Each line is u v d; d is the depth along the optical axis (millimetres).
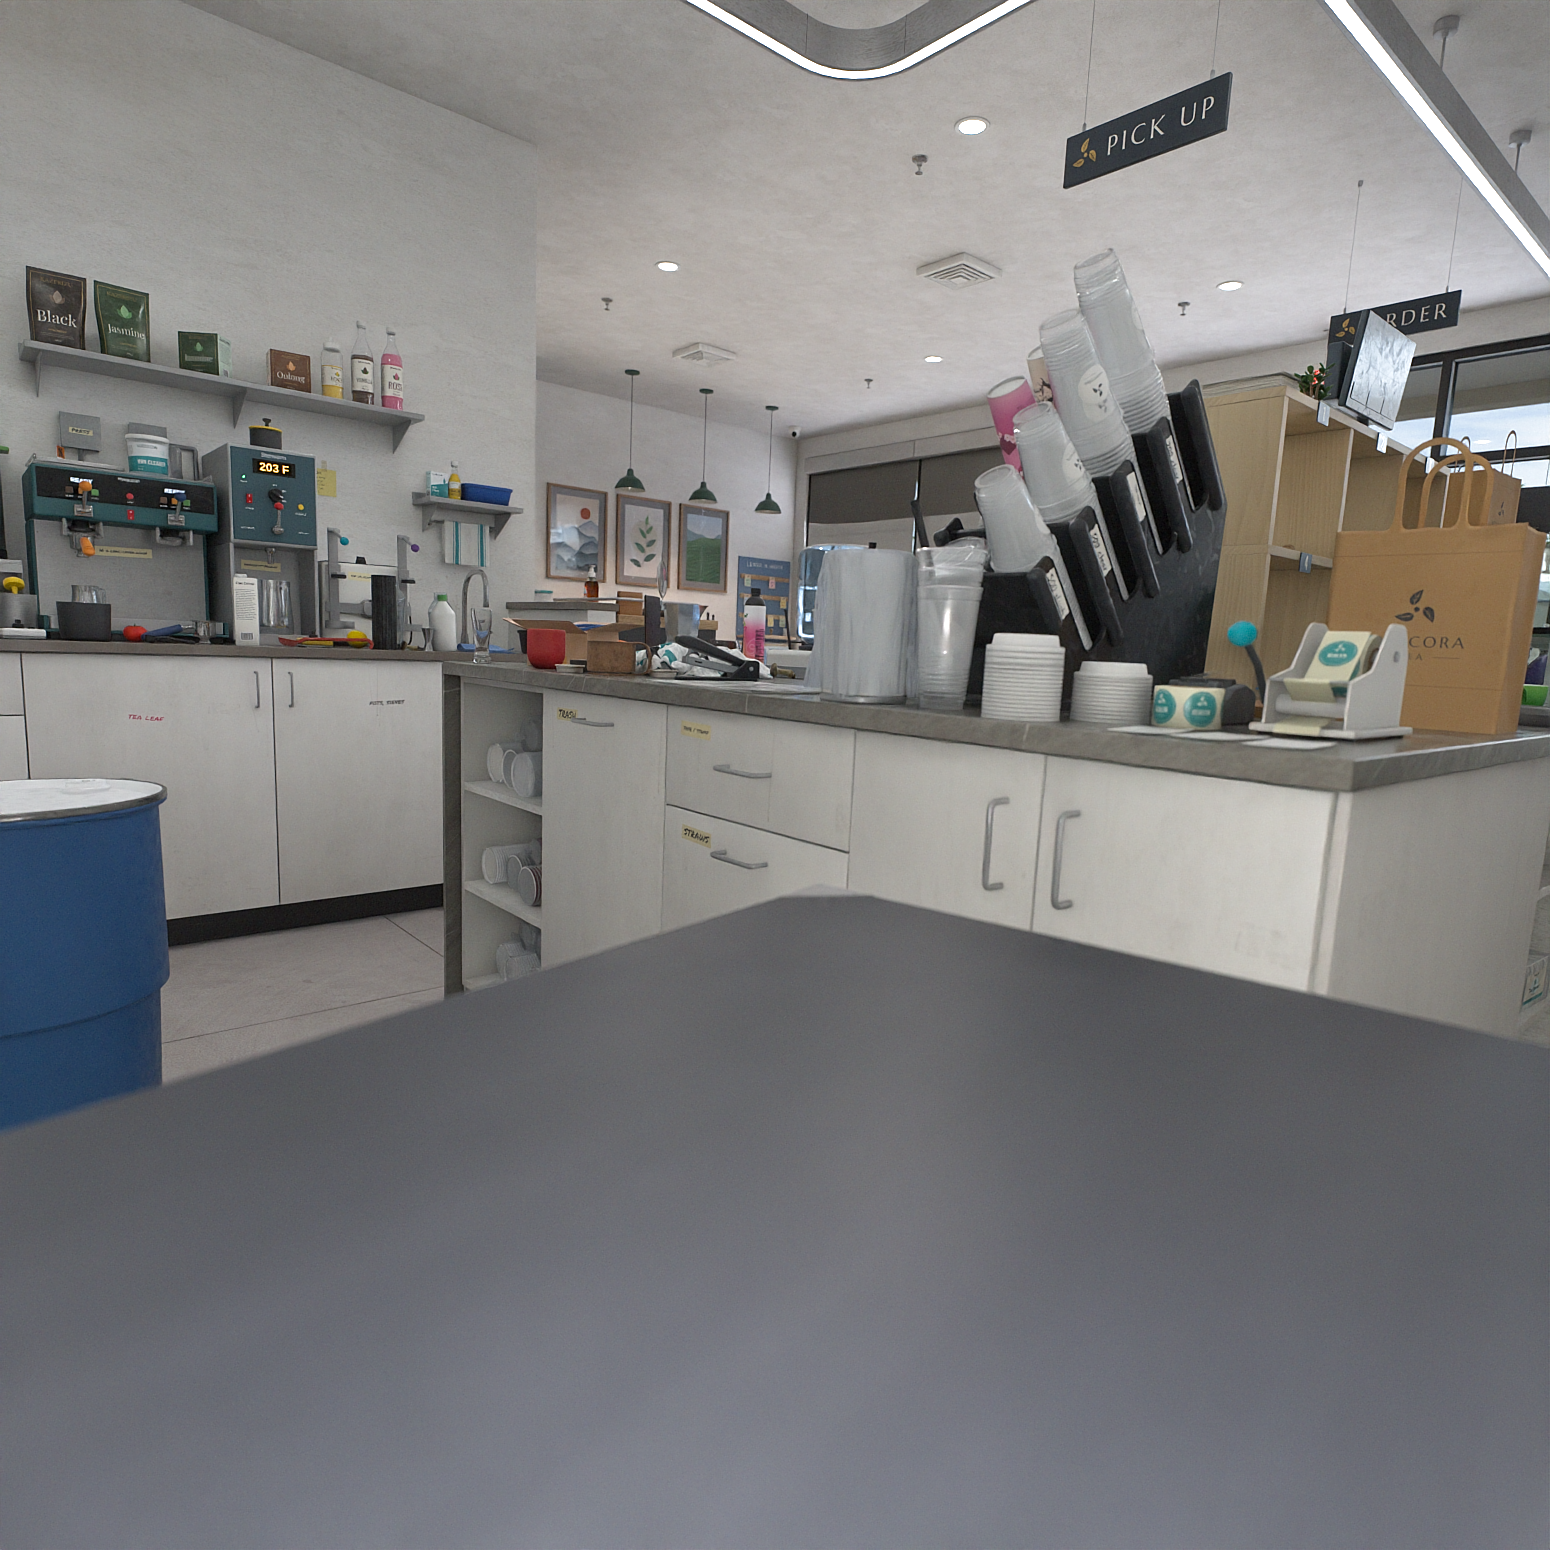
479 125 3732
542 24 3113
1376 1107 449
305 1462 234
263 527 3069
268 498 3067
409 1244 318
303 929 3134
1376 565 1355
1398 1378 277
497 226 3831
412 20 3122
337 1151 372
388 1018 500
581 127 3734
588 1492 229
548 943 2024
